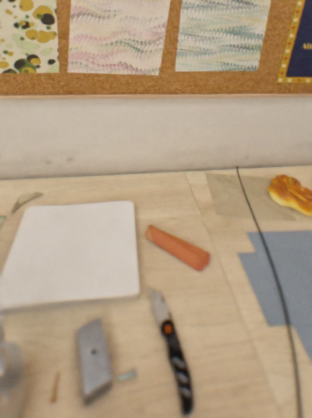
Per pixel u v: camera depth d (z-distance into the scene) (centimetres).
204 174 86.3
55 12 67.5
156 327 46.2
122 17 70.1
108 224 63.5
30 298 47.6
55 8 67.2
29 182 79.0
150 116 81.3
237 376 40.7
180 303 49.9
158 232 63.0
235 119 85.8
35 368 40.5
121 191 77.2
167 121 82.6
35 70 71.1
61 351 42.5
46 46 69.7
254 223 68.5
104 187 78.4
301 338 45.5
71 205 68.5
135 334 45.1
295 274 56.1
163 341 44.4
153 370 40.9
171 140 84.9
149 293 51.3
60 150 80.7
